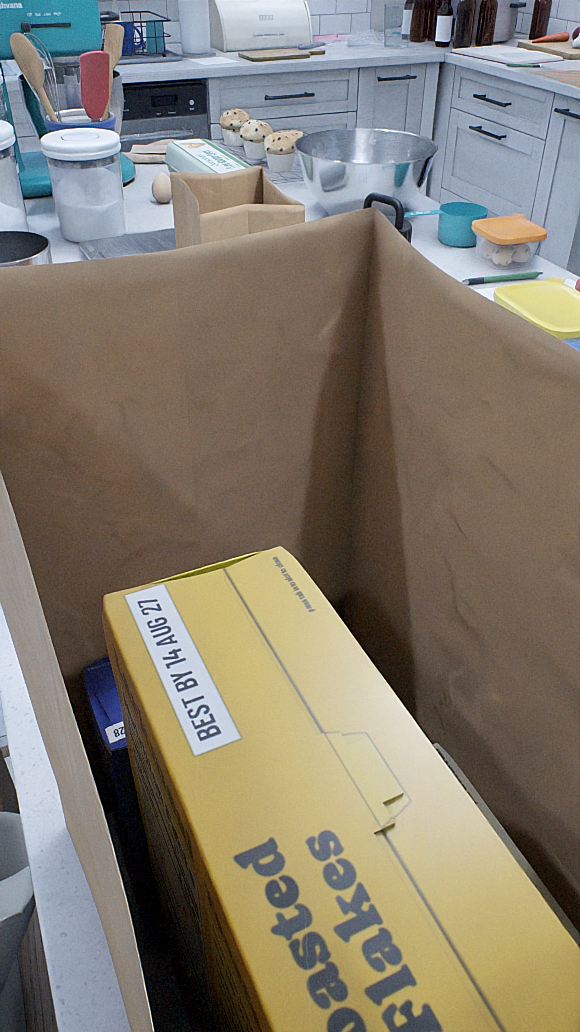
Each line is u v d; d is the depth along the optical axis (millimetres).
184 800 194
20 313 297
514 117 2853
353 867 182
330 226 336
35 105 1515
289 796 196
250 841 186
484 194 3115
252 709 217
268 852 184
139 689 222
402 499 370
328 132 1508
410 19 3309
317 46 3131
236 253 316
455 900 177
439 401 312
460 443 307
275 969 164
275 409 370
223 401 350
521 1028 157
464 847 187
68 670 416
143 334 316
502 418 280
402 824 191
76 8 1449
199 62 2868
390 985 162
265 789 197
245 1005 182
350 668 230
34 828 500
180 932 298
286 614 248
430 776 202
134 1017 397
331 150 1522
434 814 193
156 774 231
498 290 1016
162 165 1753
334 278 352
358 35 3142
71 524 360
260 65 2843
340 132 1517
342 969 164
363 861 183
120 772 332
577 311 972
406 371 334
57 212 1349
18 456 333
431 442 327
